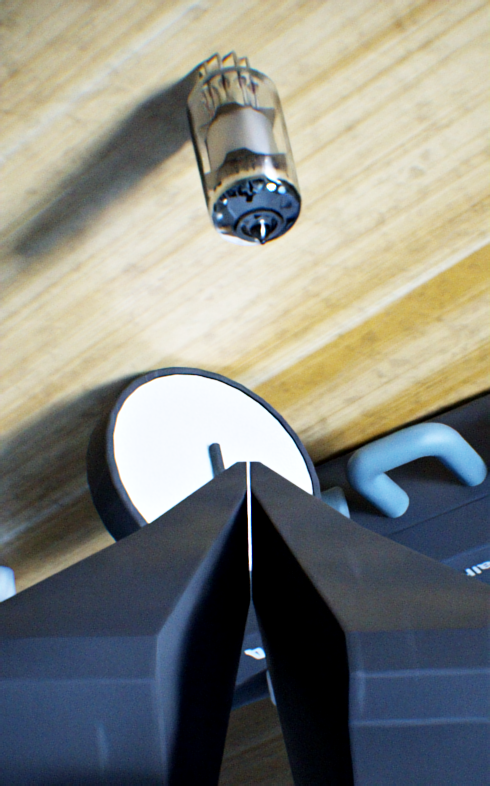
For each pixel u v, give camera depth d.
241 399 0.447
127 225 0.380
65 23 0.316
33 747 0.132
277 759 0.776
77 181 0.362
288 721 0.178
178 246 0.392
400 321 0.443
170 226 0.384
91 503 0.502
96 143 0.351
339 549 0.161
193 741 0.157
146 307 0.412
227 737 0.731
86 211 0.372
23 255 0.382
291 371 0.455
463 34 0.342
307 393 0.468
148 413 0.424
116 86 0.336
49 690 0.128
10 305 0.399
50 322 0.410
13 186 0.358
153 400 0.427
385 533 0.476
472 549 0.460
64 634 0.134
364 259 0.412
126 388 0.423
